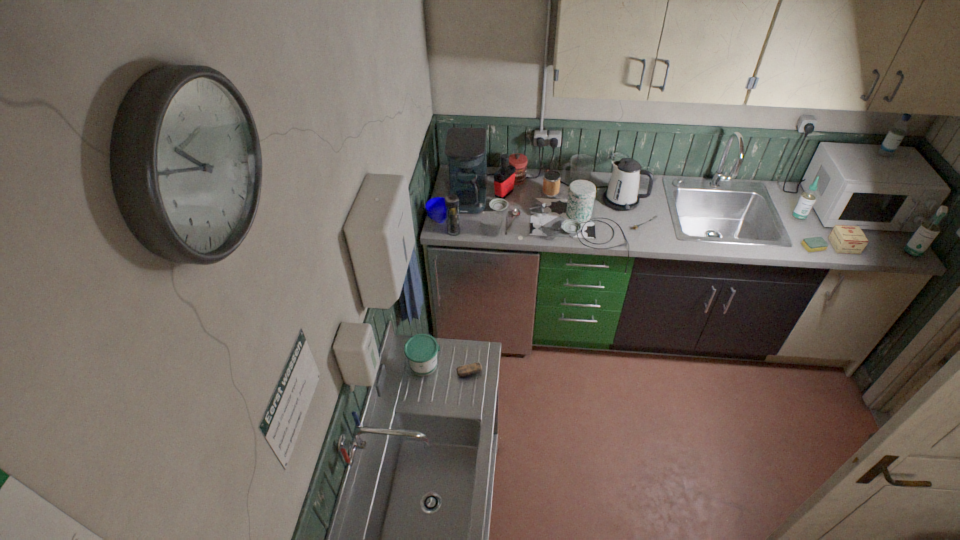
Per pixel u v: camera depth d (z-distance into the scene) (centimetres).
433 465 195.9
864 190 236.1
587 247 246.7
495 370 202.5
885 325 266.9
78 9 59.1
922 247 233.3
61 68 57.5
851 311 262.5
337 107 141.7
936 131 247.1
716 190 276.3
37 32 54.2
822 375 299.7
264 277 107.5
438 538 177.4
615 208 265.5
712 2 195.4
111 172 65.6
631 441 273.6
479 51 250.5
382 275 162.2
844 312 263.5
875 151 253.4
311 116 125.4
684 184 279.5
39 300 56.7
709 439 273.4
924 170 241.6
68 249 60.1
